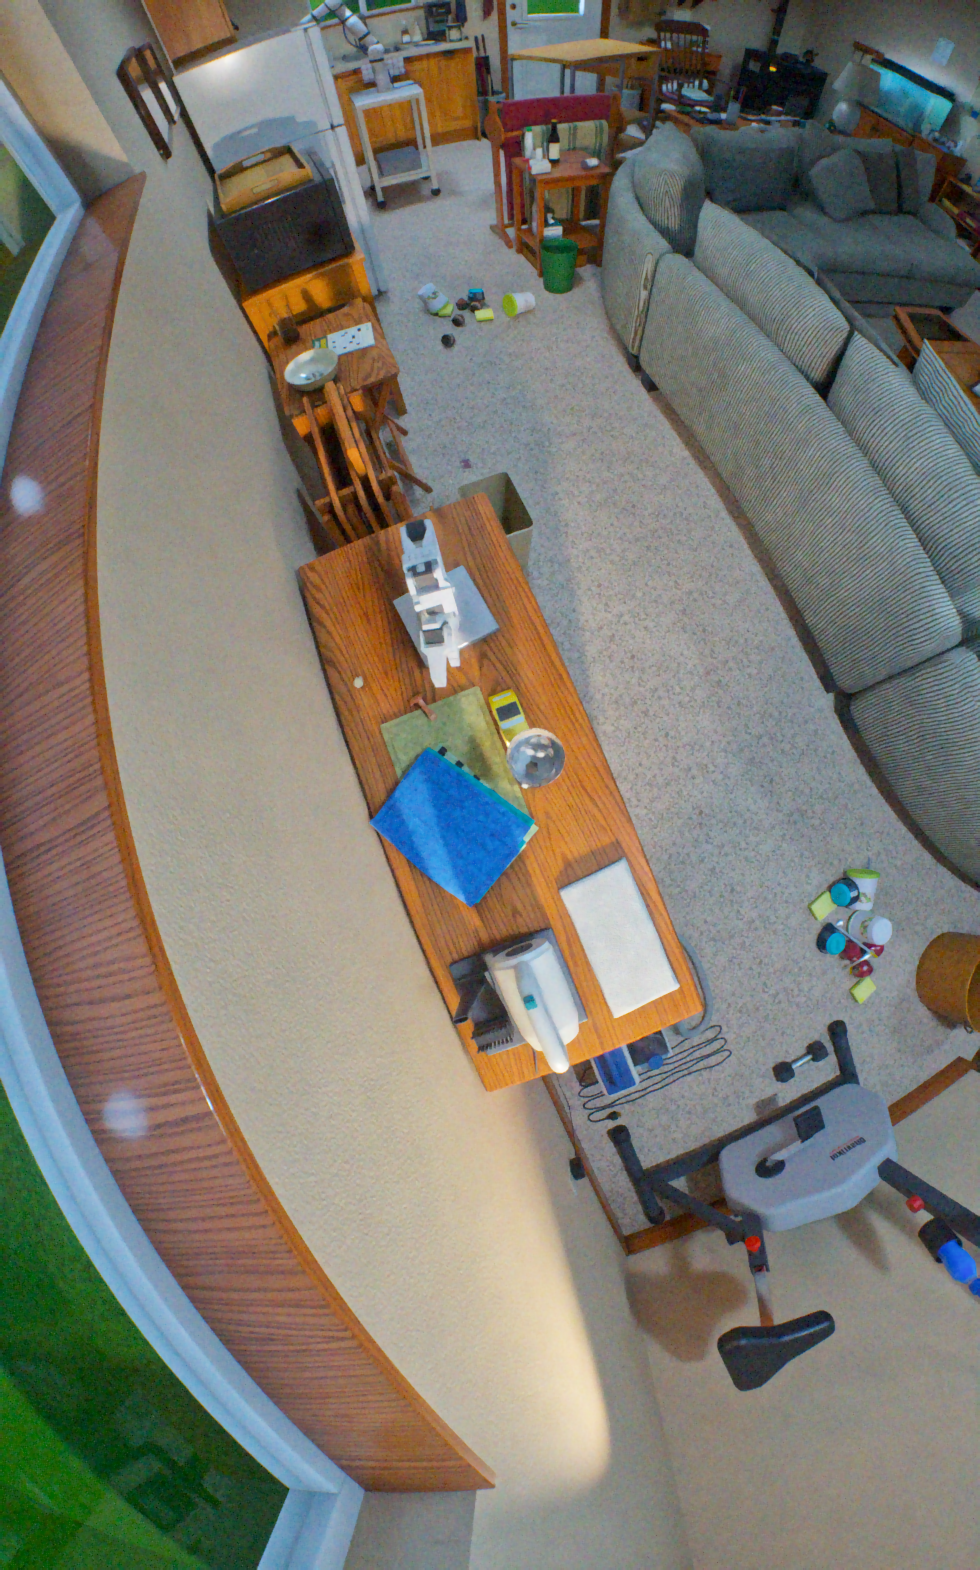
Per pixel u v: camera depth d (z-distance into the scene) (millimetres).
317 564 962
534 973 727
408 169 2037
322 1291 227
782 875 1621
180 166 737
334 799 775
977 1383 369
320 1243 277
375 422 1378
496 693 912
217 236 1046
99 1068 249
